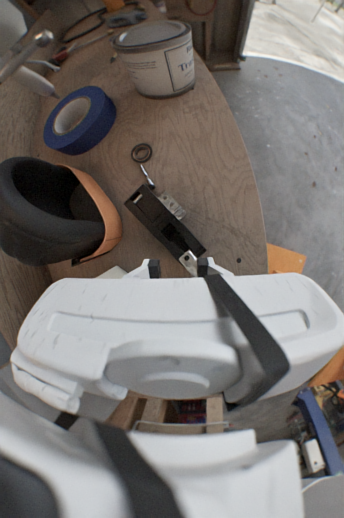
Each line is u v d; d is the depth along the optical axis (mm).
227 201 220
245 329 56
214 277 103
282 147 839
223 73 714
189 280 104
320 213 898
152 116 202
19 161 102
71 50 127
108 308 84
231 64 634
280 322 67
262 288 89
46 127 180
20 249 106
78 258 221
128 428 624
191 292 93
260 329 54
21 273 224
